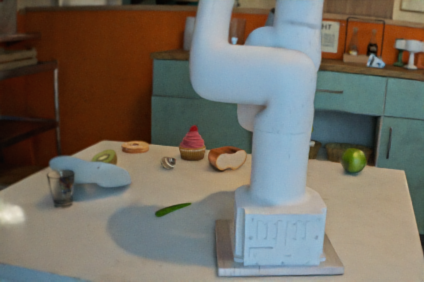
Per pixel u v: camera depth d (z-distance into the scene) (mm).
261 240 671
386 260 758
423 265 750
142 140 3058
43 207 838
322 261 711
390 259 762
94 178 891
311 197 736
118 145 1268
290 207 690
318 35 798
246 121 802
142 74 2921
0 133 2395
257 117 681
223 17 678
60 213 821
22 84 2976
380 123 2438
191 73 661
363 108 2404
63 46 2915
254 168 702
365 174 1182
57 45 2917
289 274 688
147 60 2889
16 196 875
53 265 650
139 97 2970
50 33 2896
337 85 2383
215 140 2541
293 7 774
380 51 2727
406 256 776
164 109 2518
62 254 683
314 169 1188
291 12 775
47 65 2464
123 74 2933
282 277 684
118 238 752
